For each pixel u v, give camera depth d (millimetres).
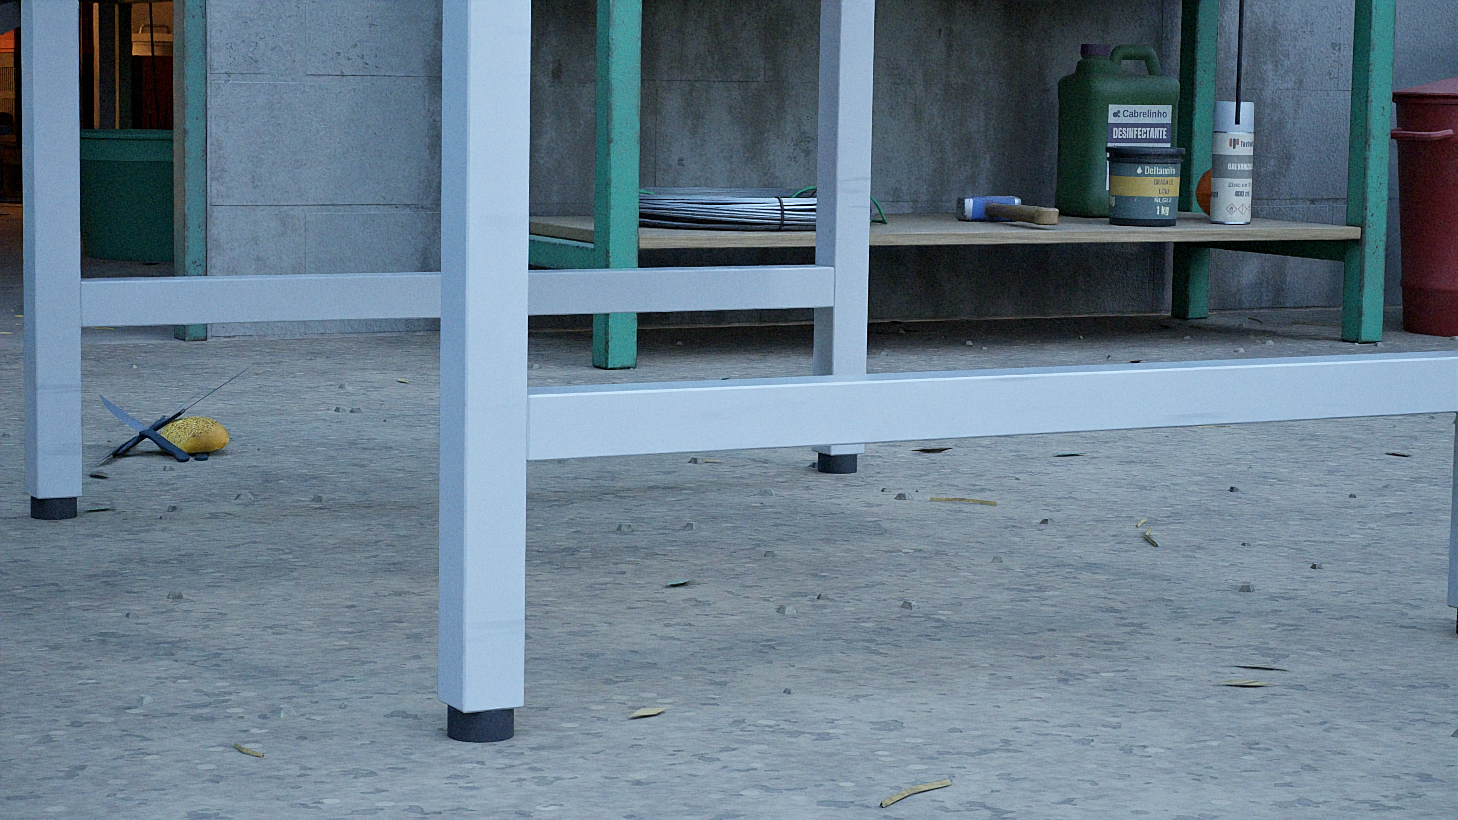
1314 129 5415
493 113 1824
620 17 4110
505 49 1823
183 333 4477
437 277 2891
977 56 5065
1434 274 4938
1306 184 5419
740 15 4845
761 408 1938
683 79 4810
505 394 1849
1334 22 5409
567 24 4705
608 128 4123
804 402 1953
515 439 1855
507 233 1837
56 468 2729
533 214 4713
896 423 1990
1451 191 4893
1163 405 2095
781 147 4907
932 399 2001
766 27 4870
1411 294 4997
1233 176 4750
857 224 3114
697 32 4812
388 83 4578
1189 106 5160
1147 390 2087
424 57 4599
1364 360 2182
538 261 4367
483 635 1859
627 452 1894
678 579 2453
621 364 4168
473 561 1850
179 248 4480
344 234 4570
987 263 5119
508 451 1854
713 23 4824
